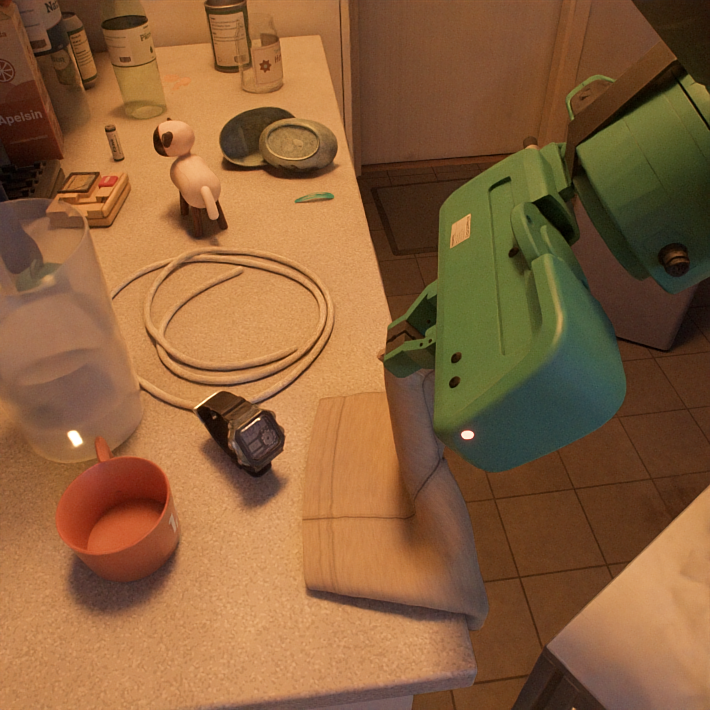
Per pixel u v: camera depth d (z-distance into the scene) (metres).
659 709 0.453
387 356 0.350
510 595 1.301
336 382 0.533
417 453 0.407
